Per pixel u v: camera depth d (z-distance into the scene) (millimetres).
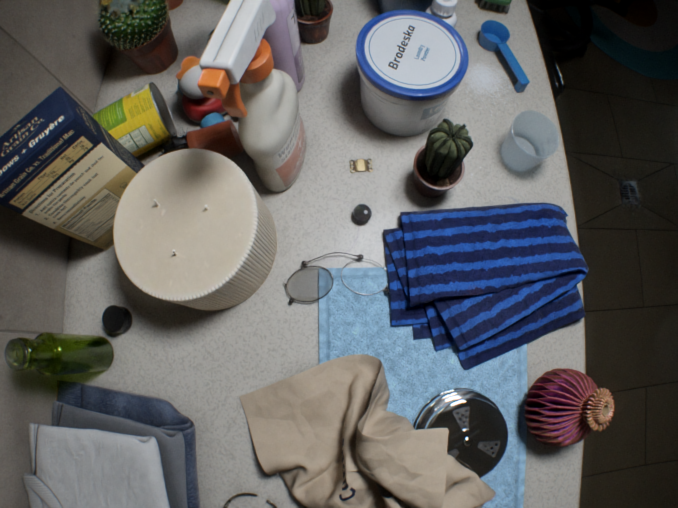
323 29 494
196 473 393
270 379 439
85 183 344
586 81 1524
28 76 362
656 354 1296
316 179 483
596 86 1520
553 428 359
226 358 444
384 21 409
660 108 1506
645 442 1231
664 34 1586
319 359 439
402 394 431
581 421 353
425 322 438
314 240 469
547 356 440
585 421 350
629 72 1542
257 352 445
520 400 427
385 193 479
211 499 411
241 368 441
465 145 369
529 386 434
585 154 1454
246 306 455
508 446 417
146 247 368
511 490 405
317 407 425
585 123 1482
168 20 453
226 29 248
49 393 405
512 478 409
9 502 326
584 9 1309
